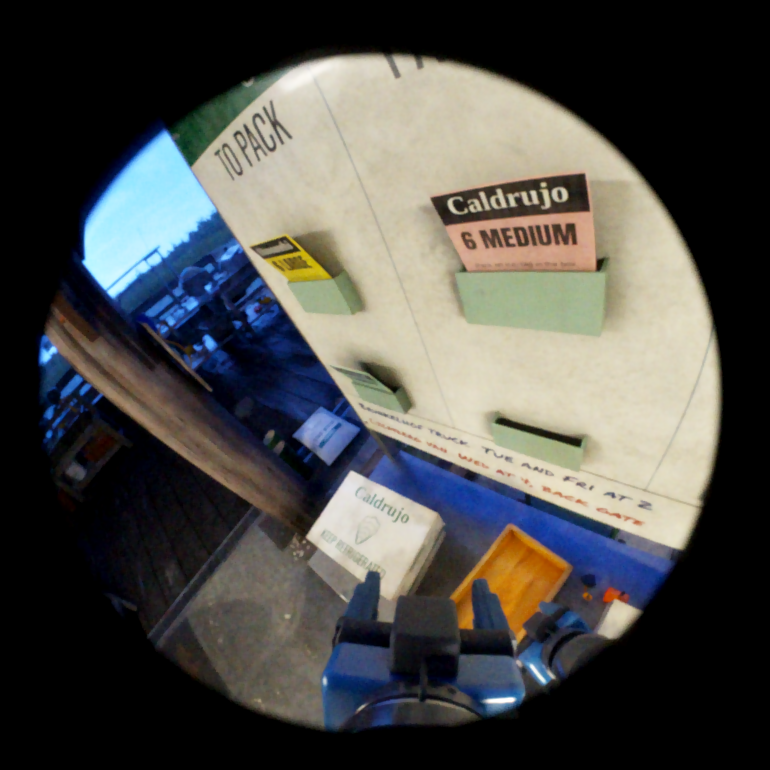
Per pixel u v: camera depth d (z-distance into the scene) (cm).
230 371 402.4
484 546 66.2
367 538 65.6
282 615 154.2
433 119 18.6
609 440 31.5
